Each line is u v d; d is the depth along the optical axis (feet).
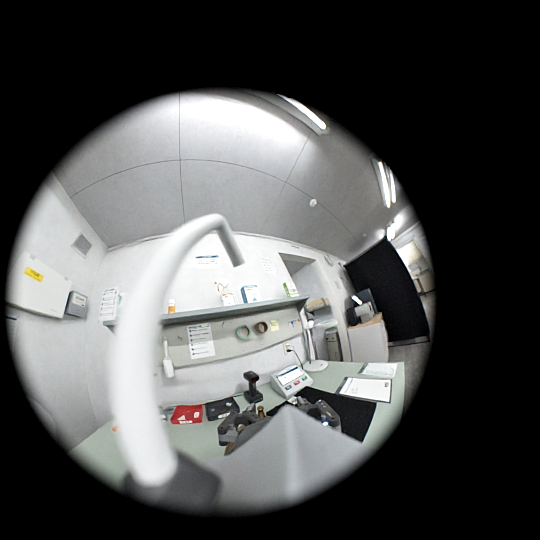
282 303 2.174
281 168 1.296
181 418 1.101
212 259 2.943
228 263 2.983
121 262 2.484
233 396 1.716
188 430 0.863
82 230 1.242
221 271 2.843
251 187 1.961
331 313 5.060
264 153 0.994
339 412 0.409
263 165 1.307
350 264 3.995
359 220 1.985
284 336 2.357
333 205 1.918
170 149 0.774
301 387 1.242
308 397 0.928
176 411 1.275
